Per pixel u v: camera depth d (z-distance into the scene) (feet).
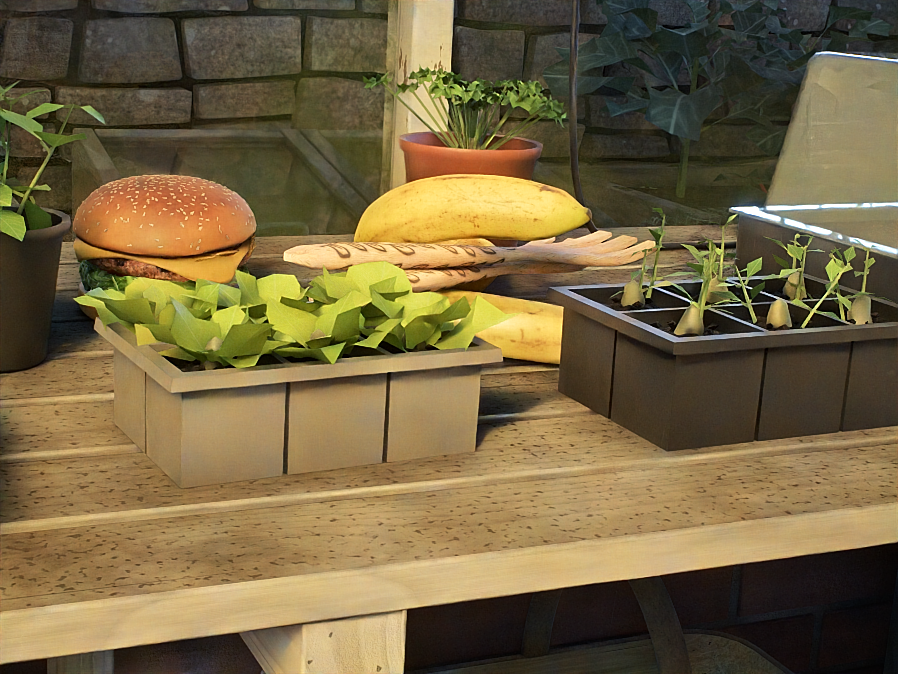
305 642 1.904
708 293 2.719
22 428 2.361
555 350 2.850
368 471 2.256
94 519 2.025
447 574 1.949
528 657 4.393
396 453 2.302
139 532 1.974
